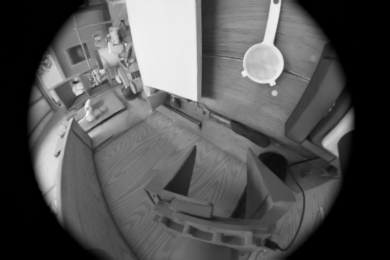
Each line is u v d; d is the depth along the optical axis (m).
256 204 0.060
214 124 0.316
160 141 0.411
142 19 0.164
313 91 0.074
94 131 0.465
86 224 0.087
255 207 0.060
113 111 0.579
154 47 0.205
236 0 0.085
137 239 0.146
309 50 0.066
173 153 0.366
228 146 0.327
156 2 0.114
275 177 0.058
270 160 0.190
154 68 0.258
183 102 0.363
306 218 0.123
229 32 0.134
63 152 0.154
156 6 0.121
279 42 0.092
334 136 0.051
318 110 0.073
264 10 0.073
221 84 0.219
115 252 0.082
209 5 0.114
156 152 0.369
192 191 0.260
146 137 0.429
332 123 0.056
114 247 0.092
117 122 0.522
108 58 0.499
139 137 0.429
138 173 0.300
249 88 0.178
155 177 0.078
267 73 0.136
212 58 0.193
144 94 0.591
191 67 0.177
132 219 0.185
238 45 0.141
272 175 0.061
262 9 0.074
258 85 0.161
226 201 0.230
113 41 0.274
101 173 0.281
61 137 0.340
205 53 0.196
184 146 0.390
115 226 0.153
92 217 0.115
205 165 0.325
